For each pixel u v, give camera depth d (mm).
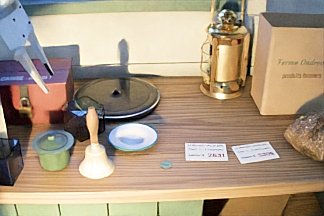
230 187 980
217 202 1521
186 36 1392
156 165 1044
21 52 772
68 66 1214
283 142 1133
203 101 1312
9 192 942
